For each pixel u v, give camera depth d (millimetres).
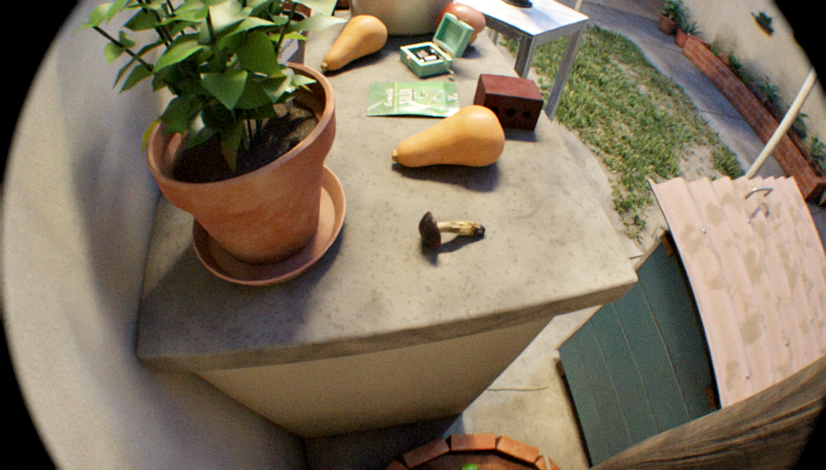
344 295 339
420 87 508
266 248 310
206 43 151
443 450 928
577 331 1022
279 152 274
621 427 818
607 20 3111
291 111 303
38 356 140
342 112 475
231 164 258
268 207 261
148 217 357
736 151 2123
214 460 399
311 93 305
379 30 519
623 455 362
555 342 1238
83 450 158
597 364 929
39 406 126
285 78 223
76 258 210
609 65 2427
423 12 569
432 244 358
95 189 244
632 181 1719
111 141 270
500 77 465
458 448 934
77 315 201
